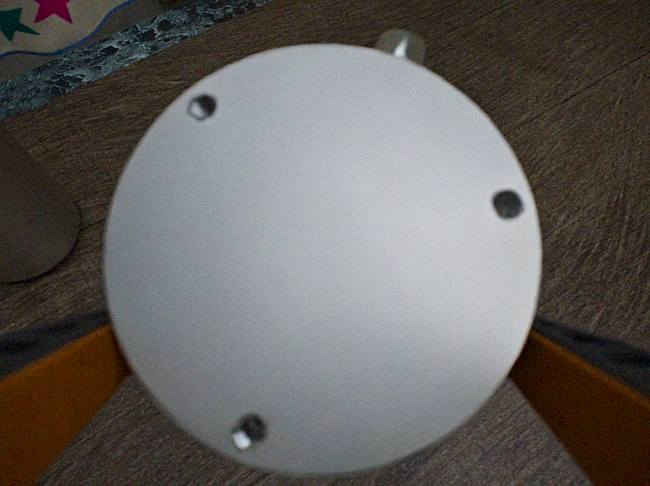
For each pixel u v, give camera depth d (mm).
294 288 83
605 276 337
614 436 60
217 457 283
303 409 79
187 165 88
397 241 84
